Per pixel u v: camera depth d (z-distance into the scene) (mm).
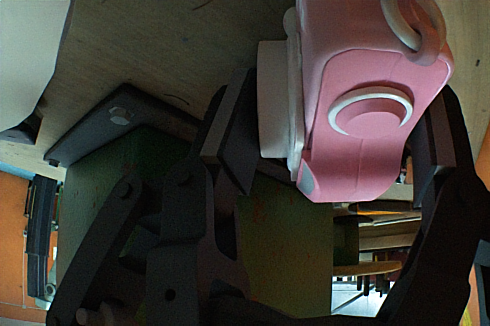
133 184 75
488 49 97
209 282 54
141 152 175
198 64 136
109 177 192
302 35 70
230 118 79
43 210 1856
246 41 120
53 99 162
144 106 161
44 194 1884
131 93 151
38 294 1604
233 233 79
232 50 126
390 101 54
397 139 72
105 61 130
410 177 153
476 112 156
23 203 4226
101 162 211
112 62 131
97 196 199
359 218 623
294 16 92
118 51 123
